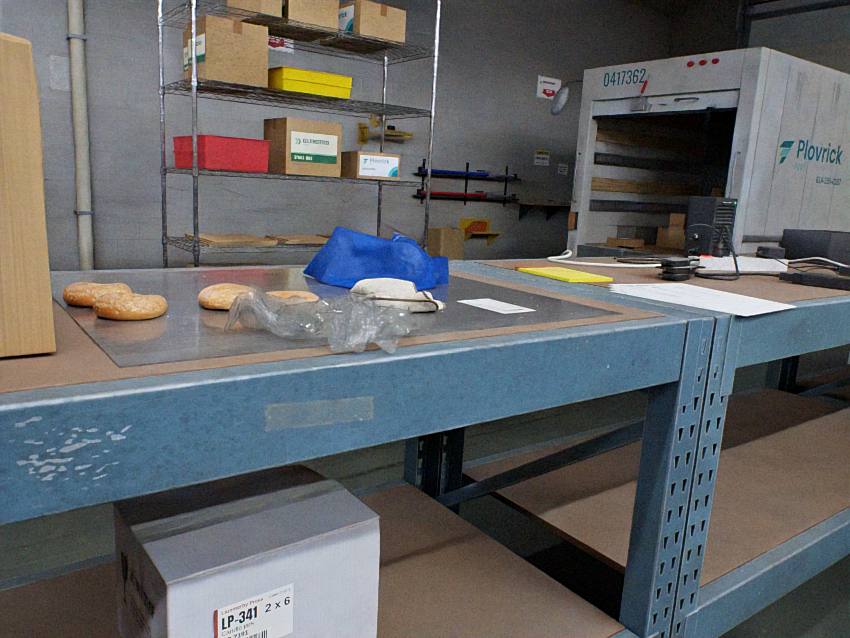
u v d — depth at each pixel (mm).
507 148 9077
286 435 696
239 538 1021
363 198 7911
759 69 5540
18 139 630
